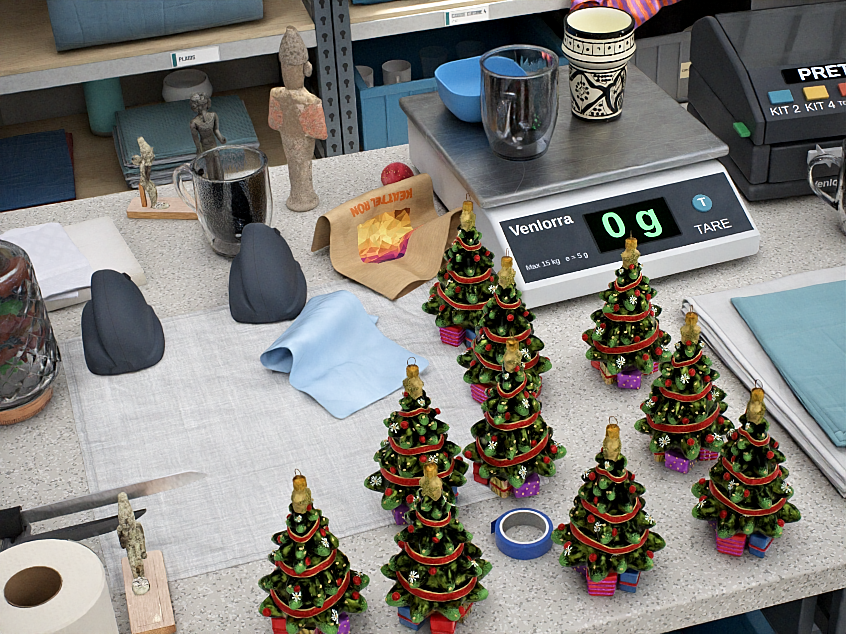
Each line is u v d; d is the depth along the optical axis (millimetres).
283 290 1525
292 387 1442
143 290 1601
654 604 1182
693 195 1592
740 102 1669
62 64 3017
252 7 3087
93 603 1075
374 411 1405
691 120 1669
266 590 1164
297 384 1442
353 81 3217
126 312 1464
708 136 1635
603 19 1666
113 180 3415
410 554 1131
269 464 1346
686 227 1568
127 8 3019
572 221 1555
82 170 3462
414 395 1210
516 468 1260
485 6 3205
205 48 3080
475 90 1737
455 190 1641
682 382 1262
